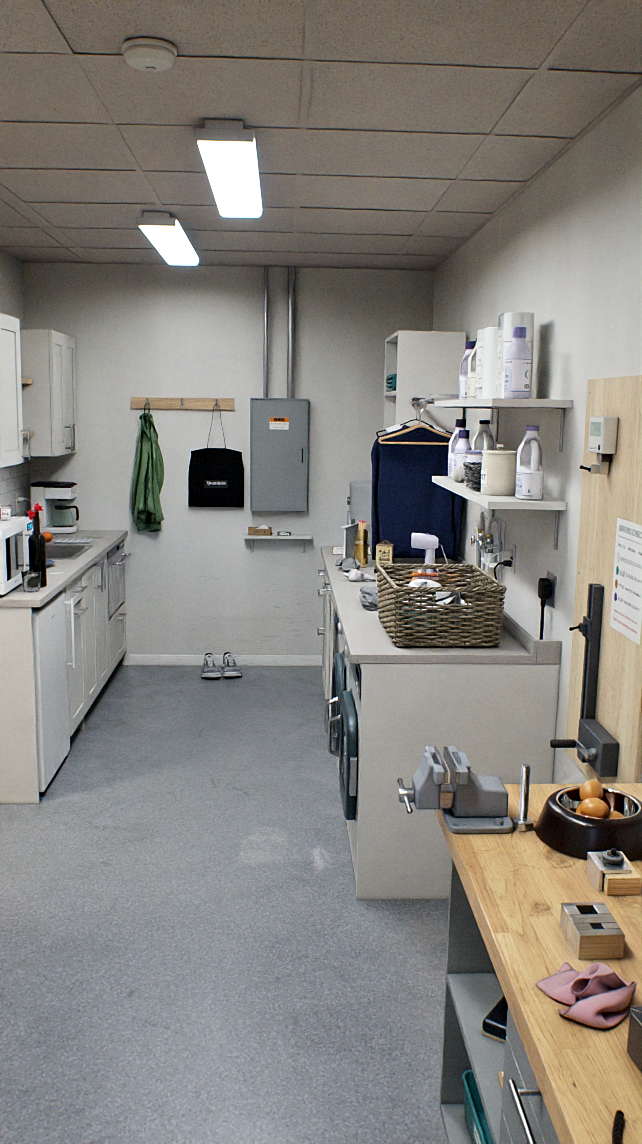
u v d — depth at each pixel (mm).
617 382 2658
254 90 2659
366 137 3110
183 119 2937
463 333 4889
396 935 3134
